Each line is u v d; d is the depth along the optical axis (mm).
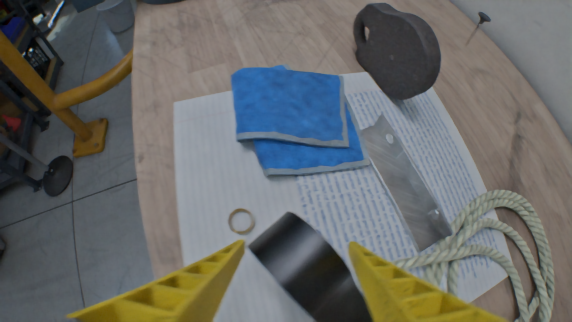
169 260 182
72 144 1238
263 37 301
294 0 347
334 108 233
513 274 163
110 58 1572
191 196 206
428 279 168
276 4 340
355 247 134
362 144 221
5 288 806
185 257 183
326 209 204
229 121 241
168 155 224
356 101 256
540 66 271
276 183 214
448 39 327
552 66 249
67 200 1082
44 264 911
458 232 193
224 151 226
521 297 150
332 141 220
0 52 561
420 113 252
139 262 976
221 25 314
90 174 1156
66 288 875
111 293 897
